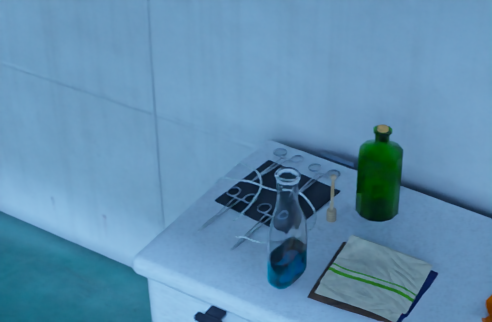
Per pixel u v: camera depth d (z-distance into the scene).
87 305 2.799
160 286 2.036
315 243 2.064
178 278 1.982
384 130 2.013
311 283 1.979
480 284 1.997
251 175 2.213
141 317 2.774
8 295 2.815
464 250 2.068
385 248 2.021
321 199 2.161
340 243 2.068
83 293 2.833
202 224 2.094
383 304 1.922
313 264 2.019
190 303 2.020
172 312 2.066
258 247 2.049
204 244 2.049
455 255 2.056
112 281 2.872
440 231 2.108
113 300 2.817
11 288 2.836
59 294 2.826
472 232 2.110
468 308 1.947
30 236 3.001
